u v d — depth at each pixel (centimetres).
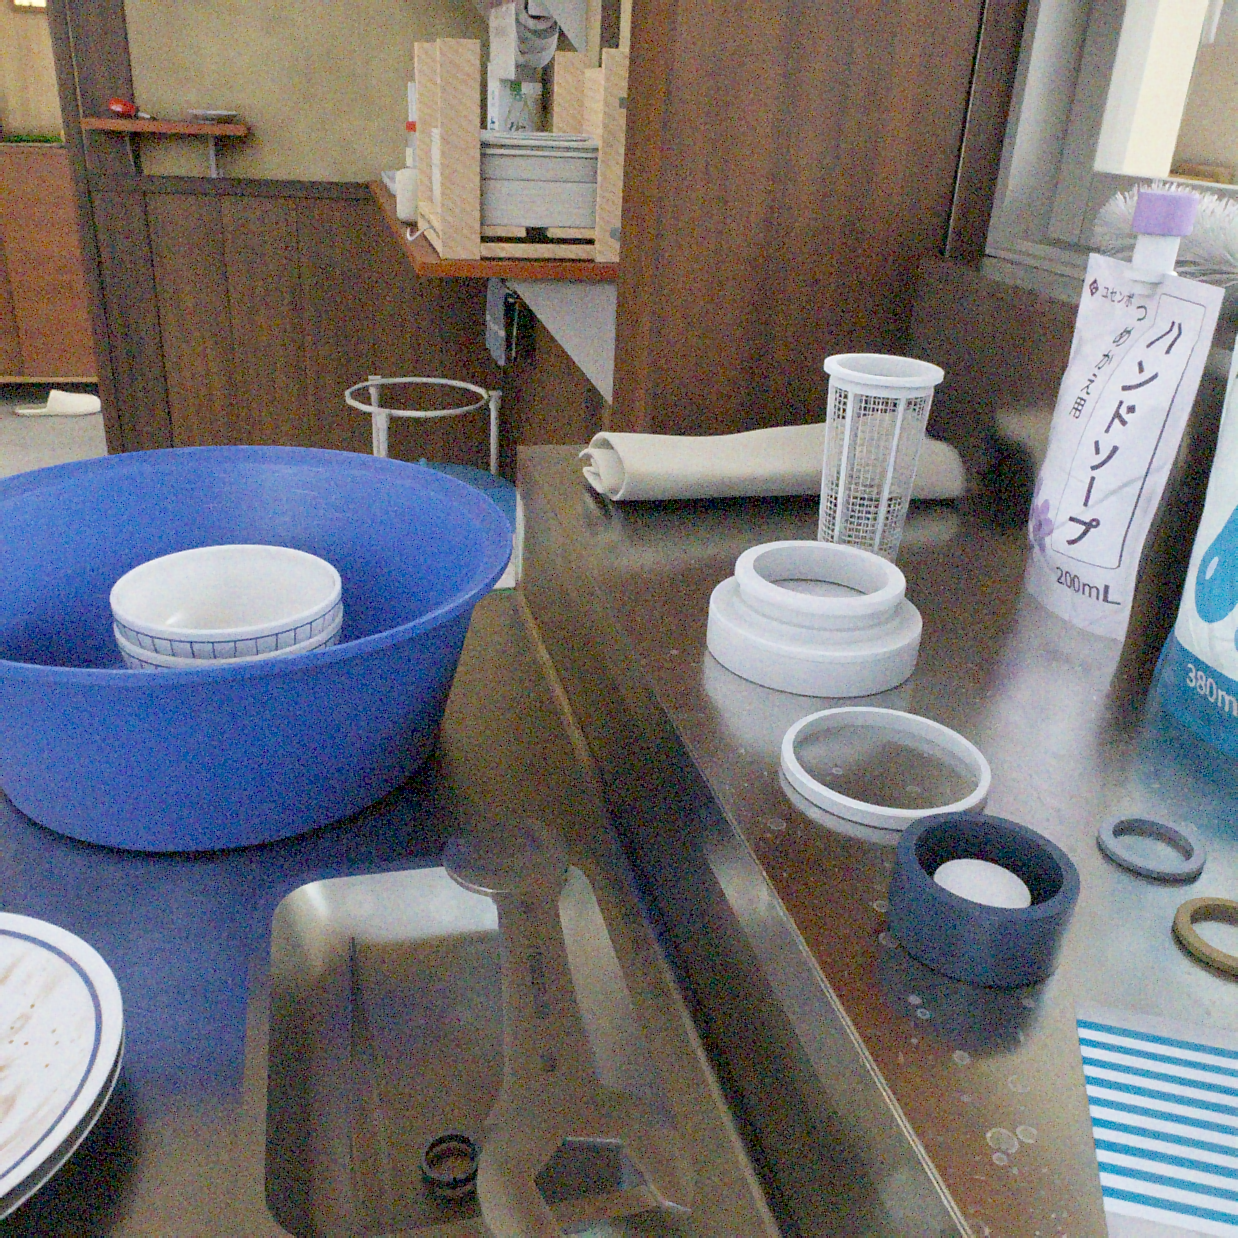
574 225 157.2
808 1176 36.6
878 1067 30.8
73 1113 37.9
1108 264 56.9
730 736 46.1
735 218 80.1
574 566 64.2
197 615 68.3
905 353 87.5
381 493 72.9
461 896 50.7
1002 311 72.9
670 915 50.5
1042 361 69.2
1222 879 39.1
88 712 49.2
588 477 73.4
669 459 69.1
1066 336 66.8
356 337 274.1
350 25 246.9
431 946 50.3
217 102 246.9
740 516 70.0
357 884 49.6
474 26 252.8
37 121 419.3
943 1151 28.4
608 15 170.8
